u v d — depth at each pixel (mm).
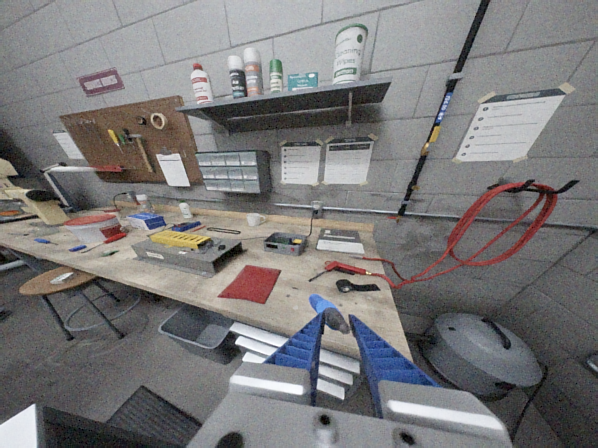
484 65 545
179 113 926
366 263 649
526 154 622
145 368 913
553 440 669
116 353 987
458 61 525
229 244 675
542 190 577
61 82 1085
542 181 648
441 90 602
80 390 825
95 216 907
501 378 650
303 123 791
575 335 680
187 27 731
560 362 709
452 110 620
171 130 998
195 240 643
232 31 691
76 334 1101
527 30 489
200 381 857
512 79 543
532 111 564
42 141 1478
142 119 976
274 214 1127
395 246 982
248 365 65
